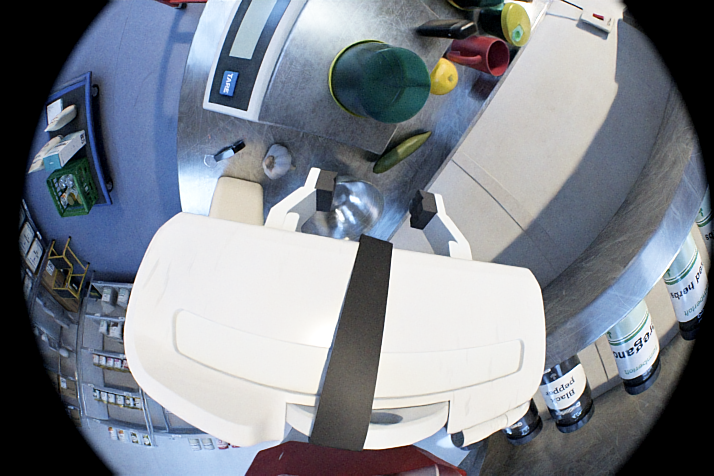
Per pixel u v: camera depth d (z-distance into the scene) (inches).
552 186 10.17
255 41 5.33
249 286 2.14
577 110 6.99
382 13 5.46
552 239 10.34
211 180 11.60
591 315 2.89
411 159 18.70
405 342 2.22
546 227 10.77
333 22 5.36
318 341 2.03
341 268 2.54
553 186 10.10
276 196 15.65
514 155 12.60
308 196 3.50
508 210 13.38
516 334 2.51
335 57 6.50
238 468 26.22
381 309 2.13
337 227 20.12
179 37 11.93
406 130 15.74
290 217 3.11
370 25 5.92
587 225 7.89
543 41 6.79
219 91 6.69
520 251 12.56
